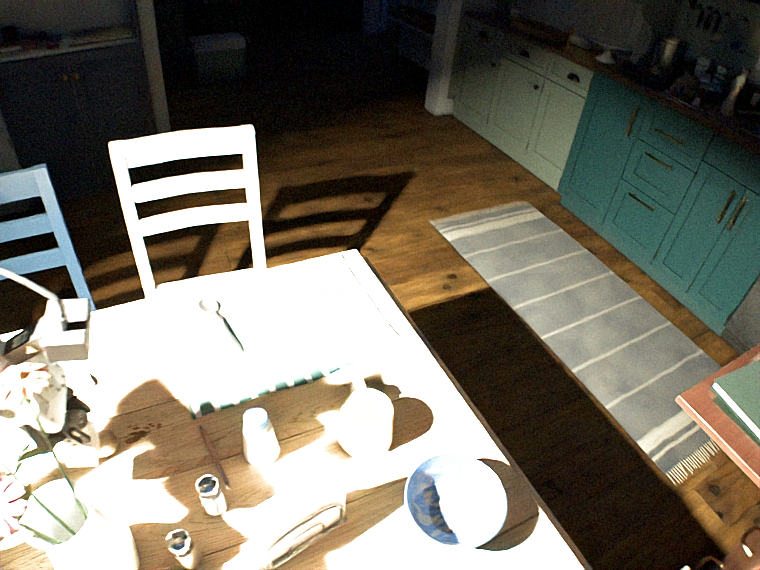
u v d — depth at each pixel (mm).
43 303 2058
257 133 3500
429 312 2214
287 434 850
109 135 2575
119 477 753
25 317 1983
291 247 2498
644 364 2046
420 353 1018
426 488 771
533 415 1824
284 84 4340
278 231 2595
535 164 3292
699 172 2070
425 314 2202
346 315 1081
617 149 2477
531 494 823
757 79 2190
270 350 991
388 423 792
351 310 1095
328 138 3503
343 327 1053
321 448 835
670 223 2284
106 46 2283
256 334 1020
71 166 2570
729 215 1985
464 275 2431
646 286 2483
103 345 961
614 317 2266
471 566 695
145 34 2663
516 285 2391
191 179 1388
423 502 758
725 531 1474
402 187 3039
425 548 714
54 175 2550
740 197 1917
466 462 772
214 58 4181
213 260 2376
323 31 5865
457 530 733
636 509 1538
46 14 2328
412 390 945
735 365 1046
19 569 618
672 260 2331
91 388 879
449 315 2208
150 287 1511
